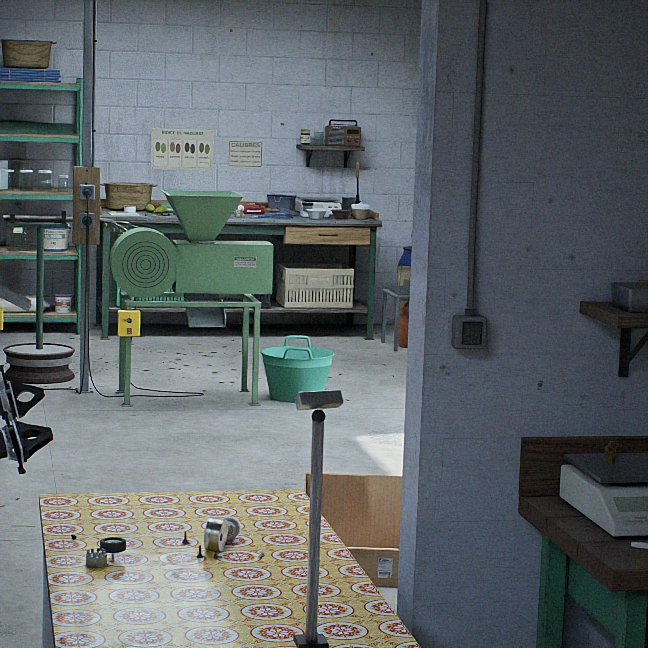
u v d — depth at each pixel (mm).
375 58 12086
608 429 3843
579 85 3701
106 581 3527
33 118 11655
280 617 3327
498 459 3798
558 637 3782
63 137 11213
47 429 3398
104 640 3156
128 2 11665
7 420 3419
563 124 3706
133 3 11673
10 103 11609
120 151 11814
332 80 12046
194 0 11756
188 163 11920
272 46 11920
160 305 8934
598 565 3303
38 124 11579
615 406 3837
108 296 11219
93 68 9086
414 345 3805
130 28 11695
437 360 3731
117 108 11762
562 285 3765
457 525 3802
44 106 11657
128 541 3838
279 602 3423
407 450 3866
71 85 11171
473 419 3771
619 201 3762
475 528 3813
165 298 11370
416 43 12131
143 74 11764
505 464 3803
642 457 3722
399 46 12109
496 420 3783
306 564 3701
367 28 12040
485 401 3770
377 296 12367
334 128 11956
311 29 11958
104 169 11811
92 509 4112
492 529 3822
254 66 11916
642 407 3851
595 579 3597
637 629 3298
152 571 3610
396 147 12221
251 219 11306
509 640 3875
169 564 3666
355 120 12013
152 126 11833
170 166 11897
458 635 3846
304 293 11561
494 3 3632
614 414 3840
